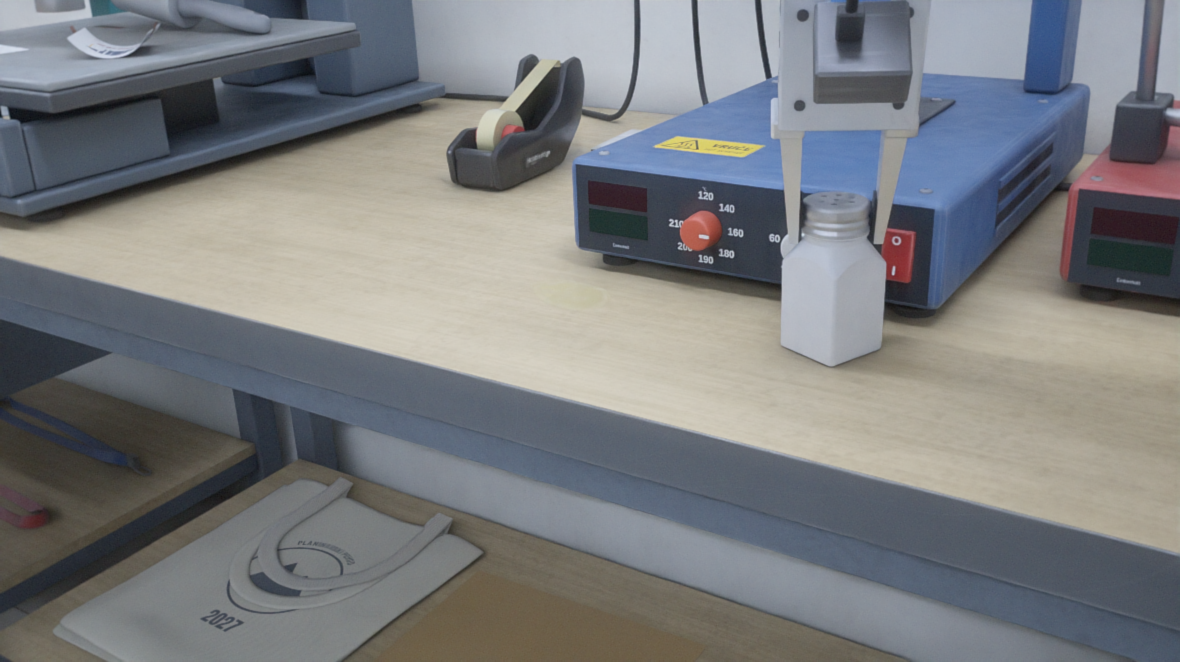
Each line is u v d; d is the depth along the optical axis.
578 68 1.157
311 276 0.885
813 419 0.635
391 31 1.413
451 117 1.404
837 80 0.515
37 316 1.035
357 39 1.271
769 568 1.531
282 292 0.855
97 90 1.019
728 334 0.750
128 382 2.234
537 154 1.119
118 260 0.940
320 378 0.786
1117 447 0.593
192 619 1.482
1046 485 0.562
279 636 1.442
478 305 0.815
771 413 0.644
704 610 1.466
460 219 1.009
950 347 0.717
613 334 0.757
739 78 1.314
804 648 1.389
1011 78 1.153
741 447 0.613
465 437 0.783
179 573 1.572
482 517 1.807
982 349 0.713
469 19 1.494
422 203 1.060
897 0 0.526
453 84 1.545
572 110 1.161
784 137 0.642
